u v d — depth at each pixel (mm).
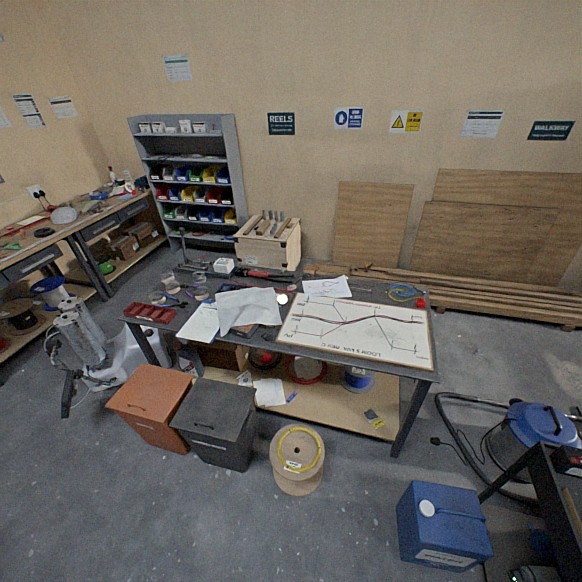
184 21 2708
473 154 2735
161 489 1796
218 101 3055
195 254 4139
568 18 2082
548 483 1062
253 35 2633
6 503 1765
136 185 3706
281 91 2844
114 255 3683
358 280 1947
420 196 3092
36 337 2905
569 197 2713
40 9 2920
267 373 2244
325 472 1839
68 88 3279
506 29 2195
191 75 2970
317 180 3284
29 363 2639
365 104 2724
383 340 1490
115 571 1504
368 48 2474
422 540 1235
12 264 2401
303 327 1586
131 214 3472
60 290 2951
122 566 1518
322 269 3482
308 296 1754
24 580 1489
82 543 1600
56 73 3141
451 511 1274
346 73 2619
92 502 1753
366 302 1736
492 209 2924
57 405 2287
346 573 1468
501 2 2120
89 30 2972
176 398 1684
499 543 1442
